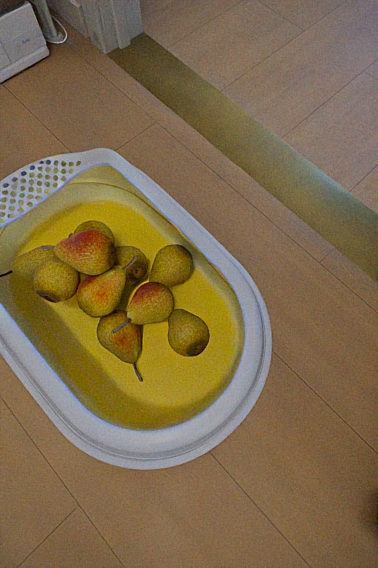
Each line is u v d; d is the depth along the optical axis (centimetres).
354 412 54.1
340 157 71.7
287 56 81.8
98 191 64.8
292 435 52.7
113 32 77.6
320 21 86.5
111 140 71.8
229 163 70.5
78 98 75.7
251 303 41.2
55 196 63.1
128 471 50.5
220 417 36.7
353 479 50.8
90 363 55.5
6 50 72.1
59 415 41.3
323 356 57.1
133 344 52.6
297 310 59.8
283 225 65.6
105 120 73.7
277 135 73.3
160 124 73.6
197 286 60.6
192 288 60.5
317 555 47.4
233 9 87.4
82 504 48.9
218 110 75.0
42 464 50.5
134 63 79.4
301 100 77.0
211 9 87.2
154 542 47.5
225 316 58.8
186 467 50.8
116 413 53.0
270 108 76.0
